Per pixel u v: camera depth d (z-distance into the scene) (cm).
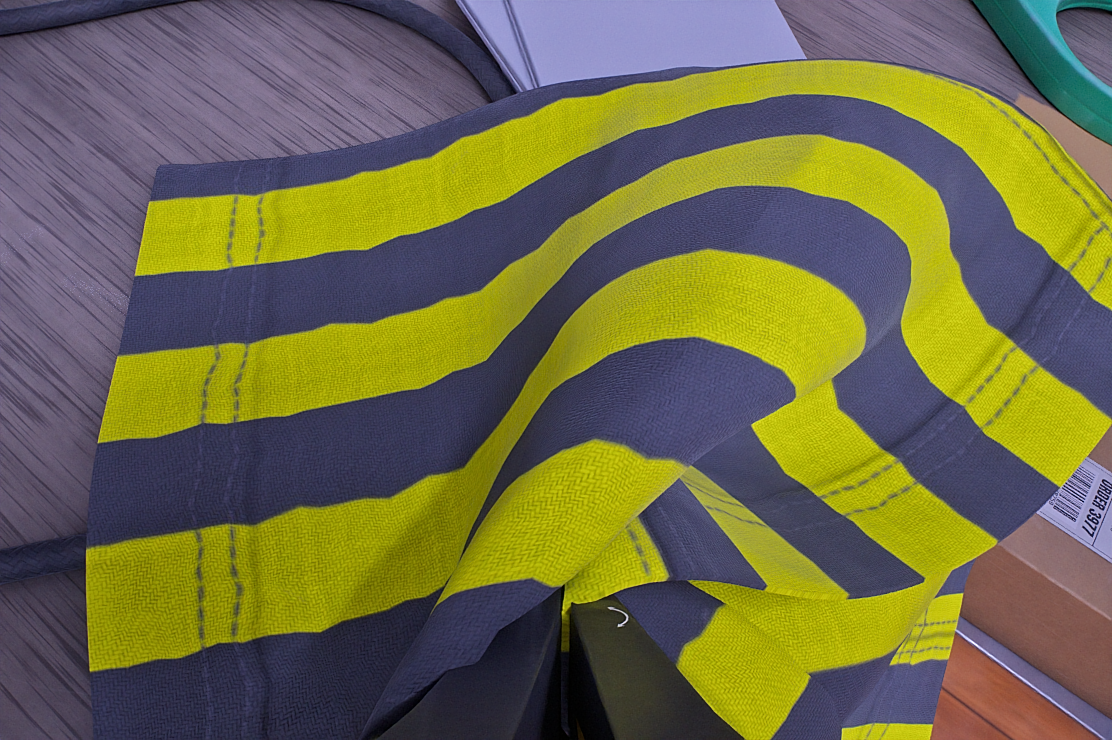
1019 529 98.4
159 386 16.1
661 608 13.8
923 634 24.2
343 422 15.8
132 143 19.5
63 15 20.6
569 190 17.3
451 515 15.1
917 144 16.7
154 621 14.0
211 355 16.6
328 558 14.8
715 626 14.1
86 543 14.3
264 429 15.7
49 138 19.3
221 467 15.2
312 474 15.3
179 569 14.3
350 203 18.8
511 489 10.8
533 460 11.0
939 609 24.4
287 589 14.5
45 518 15.2
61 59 20.5
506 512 10.2
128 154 19.3
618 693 9.0
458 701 8.8
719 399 11.4
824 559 14.5
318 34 21.8
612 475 10.4
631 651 9.8
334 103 20.7
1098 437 17.0
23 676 13.8
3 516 15.1
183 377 16.2
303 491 15.1
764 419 16.8
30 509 15.2
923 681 24.7
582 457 10.4
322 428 15.7
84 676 14.0
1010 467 16.8
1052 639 102.0
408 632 14.5
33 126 19.4
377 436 15.7
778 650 14.4
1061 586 95.6
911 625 16.7
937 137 17.3
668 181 15.4
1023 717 104.7
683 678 9.3
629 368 11.4
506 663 9.5
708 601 14.4
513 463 11.9
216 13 21.8
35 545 14.4
